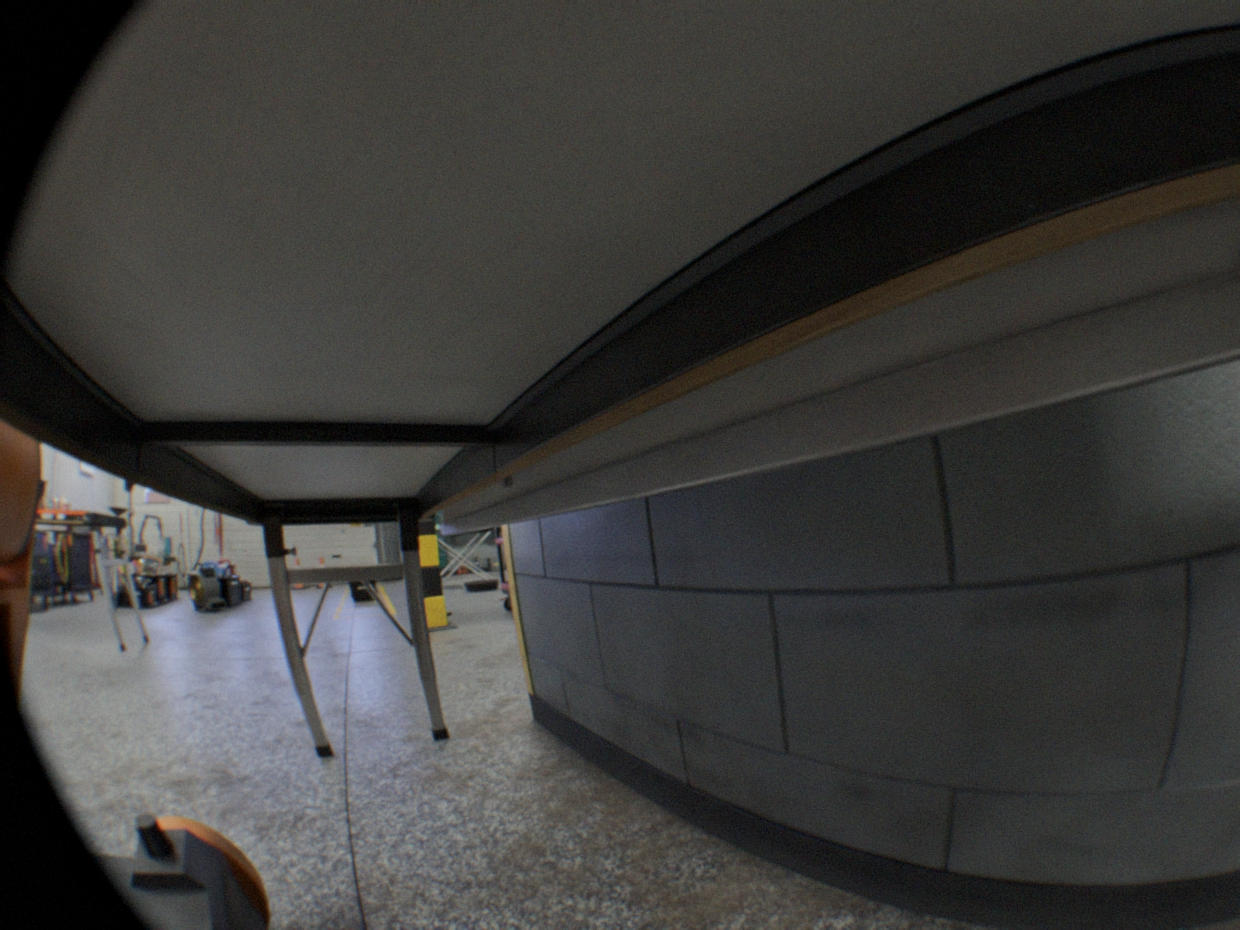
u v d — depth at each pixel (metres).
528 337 0.262
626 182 0.145
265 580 4.731
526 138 0.113
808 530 0.486
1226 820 0.104
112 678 0.471
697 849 0.547
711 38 0.087
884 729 0.403
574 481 0.406
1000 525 0.336
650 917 0.388
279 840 0.338
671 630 0.659
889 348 0.199
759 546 0.536
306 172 0.089
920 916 0.311
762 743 0.524
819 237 0.167
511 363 0.297
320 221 0.113
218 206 0.077
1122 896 0.153
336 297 0.163
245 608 2.711
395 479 0.679
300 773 0.587
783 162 0.143
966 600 0.355
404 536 0.912
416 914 0.311
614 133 0.119
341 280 0.153
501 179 0.129
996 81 0.093
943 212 0.128
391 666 1.591
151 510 3.284
